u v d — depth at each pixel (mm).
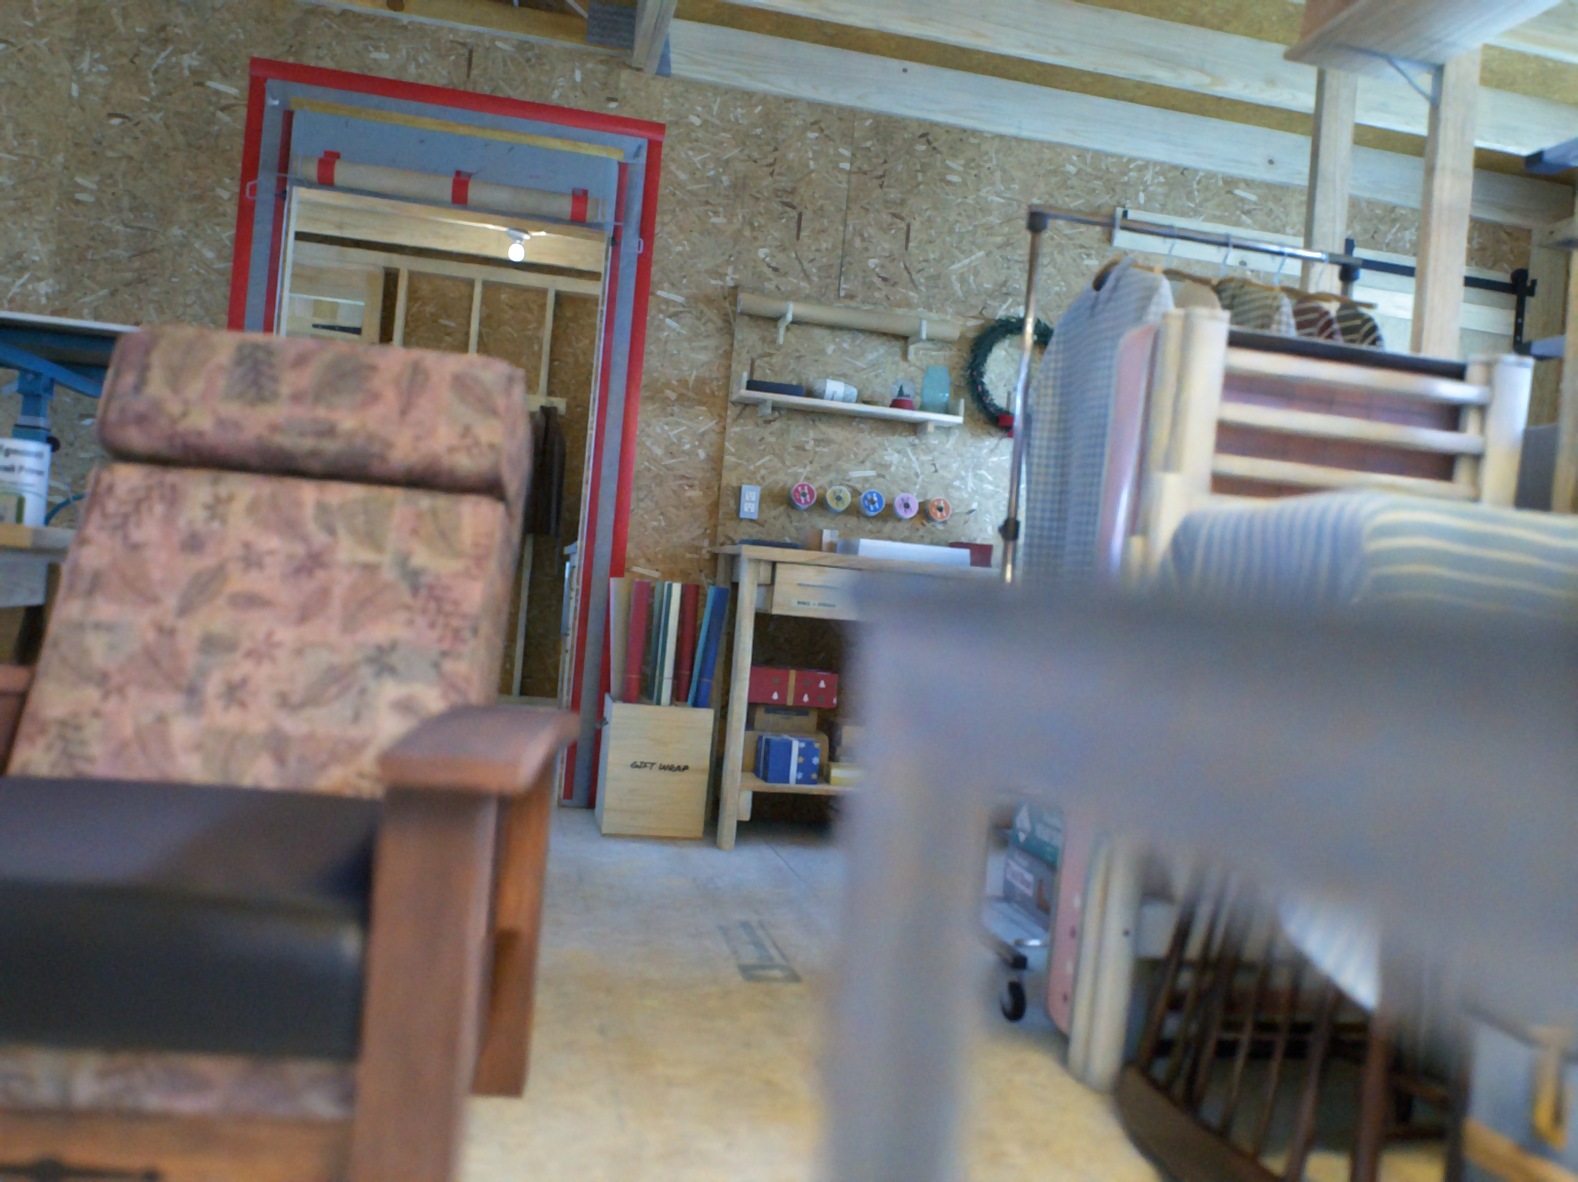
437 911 1118
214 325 3877
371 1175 1114
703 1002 2339
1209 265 4600
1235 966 1756
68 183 3782
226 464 1794
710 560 4222
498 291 7191
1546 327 4873
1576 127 4169
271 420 1774
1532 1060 1329
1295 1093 2134
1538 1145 1312
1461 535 1522
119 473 1760
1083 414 2632
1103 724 291
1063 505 2772
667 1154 1705
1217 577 231
